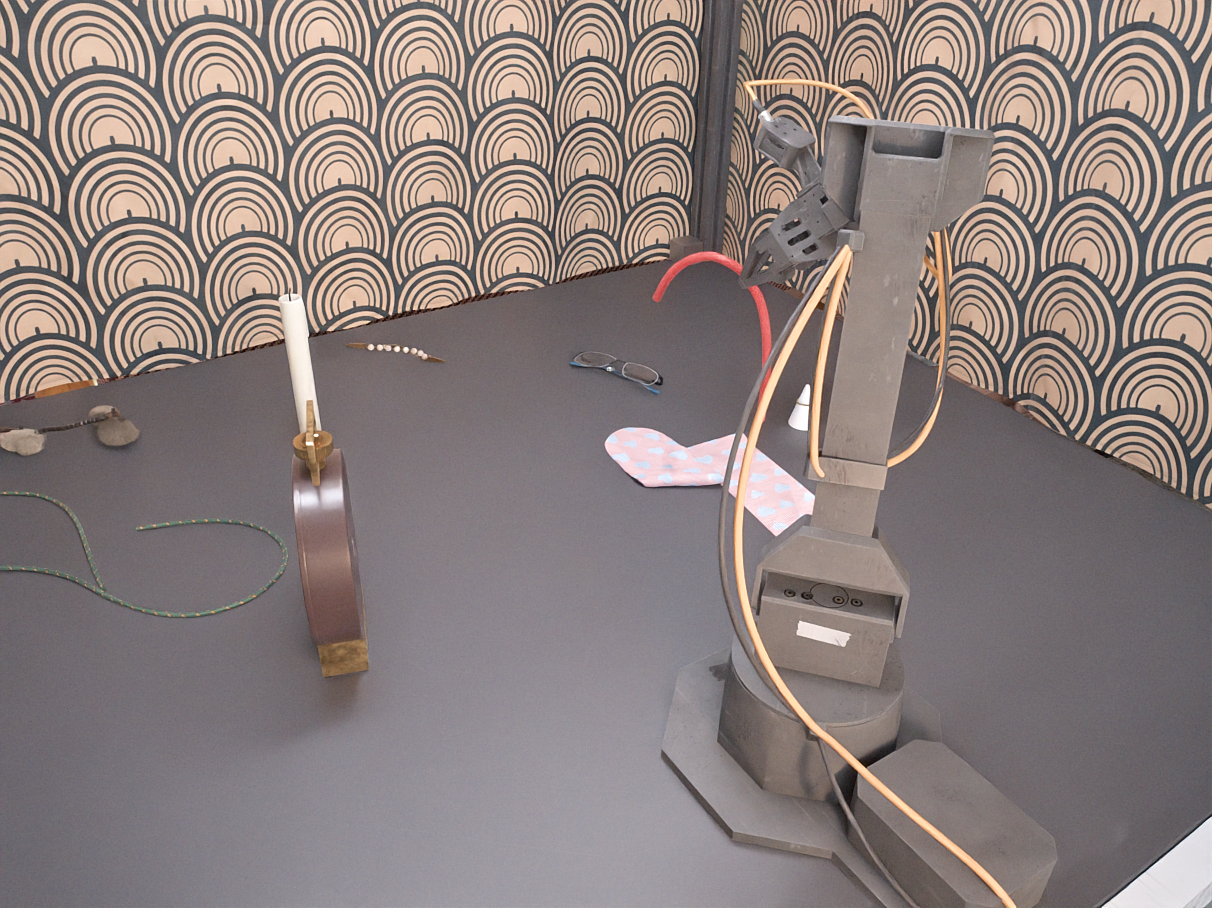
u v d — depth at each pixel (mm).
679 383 1232
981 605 885
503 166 1368
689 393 1210
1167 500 1037
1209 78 916
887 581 646
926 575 919
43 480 1012
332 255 1284
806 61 1349
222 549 924
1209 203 951
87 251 1124
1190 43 918
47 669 785
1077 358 1107
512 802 690
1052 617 873
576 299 1447
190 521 954
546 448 1093
